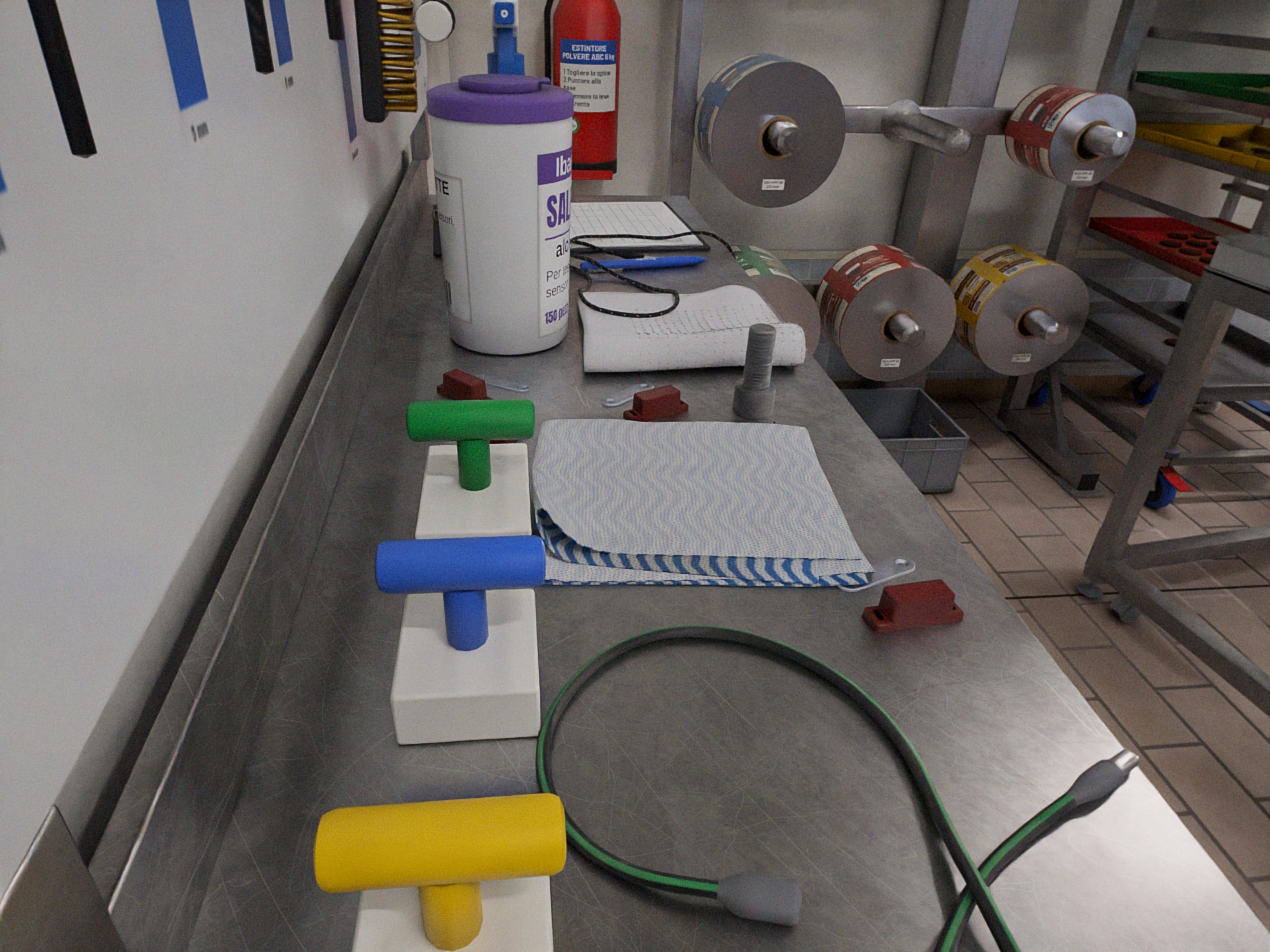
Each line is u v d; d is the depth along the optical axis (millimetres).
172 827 266
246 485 425
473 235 653
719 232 2376
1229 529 2130
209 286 285
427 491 469
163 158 251
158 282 244
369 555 464
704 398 647
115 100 221
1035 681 395
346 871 224
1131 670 1680
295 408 524
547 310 697
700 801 333
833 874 307
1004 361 2236
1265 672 1686
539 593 440
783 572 456
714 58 2140
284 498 406
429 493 467
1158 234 2419
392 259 801
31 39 183
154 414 239
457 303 695
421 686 343
